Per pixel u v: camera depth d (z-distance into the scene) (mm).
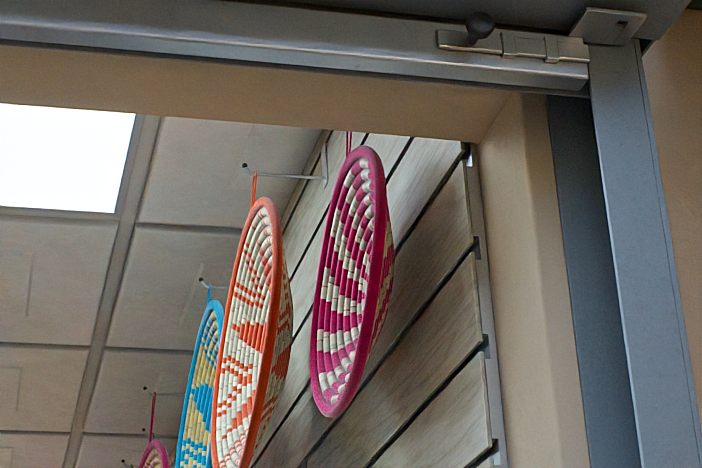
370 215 1593
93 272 2520
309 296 2097
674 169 1344
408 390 1566
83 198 2270
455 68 1199
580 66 1227
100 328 2802
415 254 1572
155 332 2813
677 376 1129
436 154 1518
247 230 2002
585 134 1328
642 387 1117
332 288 1684
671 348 1139
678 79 1393
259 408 1703
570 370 1224
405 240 1653
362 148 1550
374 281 1415
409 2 1203
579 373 1220
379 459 1664
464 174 1426
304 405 2085
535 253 1270
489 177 1404
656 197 1200
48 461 3607
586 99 1347
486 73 1209
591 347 1231
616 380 1223
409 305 1583
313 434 2014
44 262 2483
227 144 2119
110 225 2356
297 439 2118
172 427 3390
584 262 1267
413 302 1568
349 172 1620
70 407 3208
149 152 2145
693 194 1337
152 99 1335
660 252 1176
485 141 1423
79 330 2776
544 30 1274
